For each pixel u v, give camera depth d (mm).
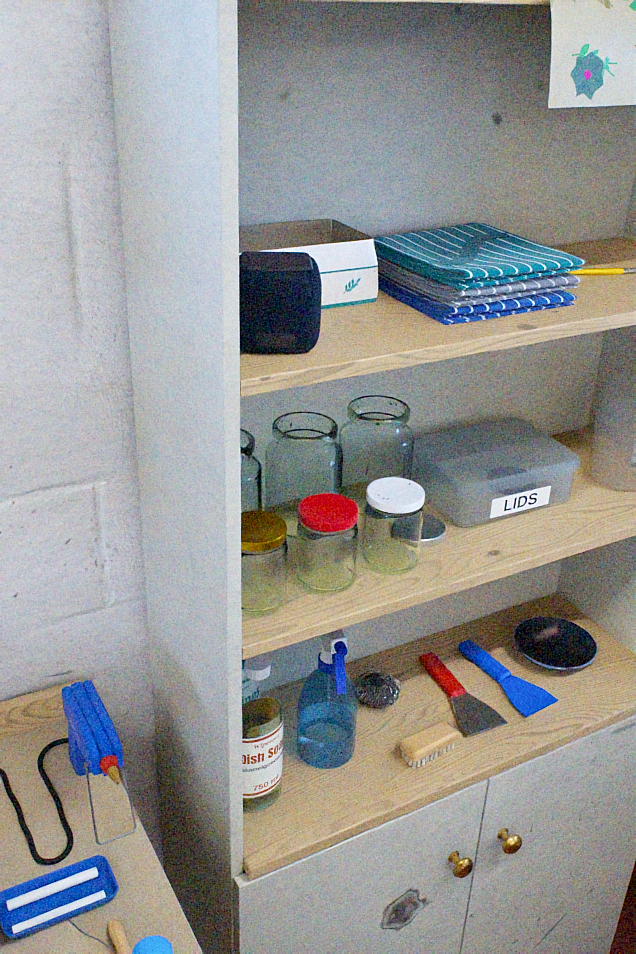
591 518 1317
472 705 1457
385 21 1097
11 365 1079
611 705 1480
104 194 1047
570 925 1715
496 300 1061
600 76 903
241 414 1238
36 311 1065
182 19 795
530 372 1464
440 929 1491
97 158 1029
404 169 1196
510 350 1423
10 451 1125
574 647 1594
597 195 1372
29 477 1151
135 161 971
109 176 1041
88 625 1291
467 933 1539
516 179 1289
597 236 1408
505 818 1439
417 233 1189
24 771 1214
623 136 1347
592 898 1711
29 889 1050
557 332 1067
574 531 1285
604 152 1343
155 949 882
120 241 1080
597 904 1732
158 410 1076
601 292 1176
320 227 1158
